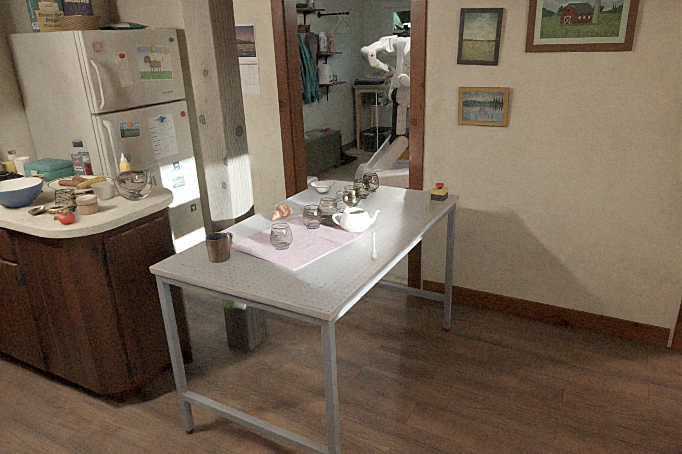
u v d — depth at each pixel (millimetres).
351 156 6768
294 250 1994
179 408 2343
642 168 2434
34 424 2279
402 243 2031
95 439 2179
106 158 3072
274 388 2451
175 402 2382
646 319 2655
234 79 2330
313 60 6014
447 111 2796
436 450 2055
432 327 2902
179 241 3686
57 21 3166
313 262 1893
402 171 4669
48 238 2070
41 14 3065
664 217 2458
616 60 2339
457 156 2853
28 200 2258
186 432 2188
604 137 2468
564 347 2677
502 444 2072
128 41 3083
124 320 2217
